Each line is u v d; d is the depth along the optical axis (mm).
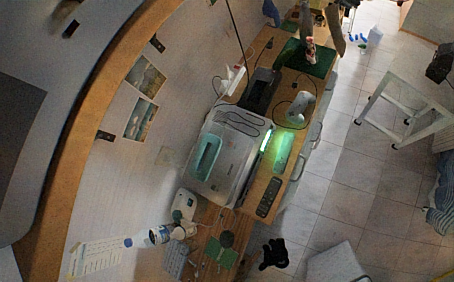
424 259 1164
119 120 357
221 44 707
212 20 596
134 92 388
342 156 1488
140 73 389
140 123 436
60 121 61
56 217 56
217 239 649
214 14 591
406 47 836
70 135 71
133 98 390
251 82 755
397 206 1339
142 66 388
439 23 1581
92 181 281
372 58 1815
